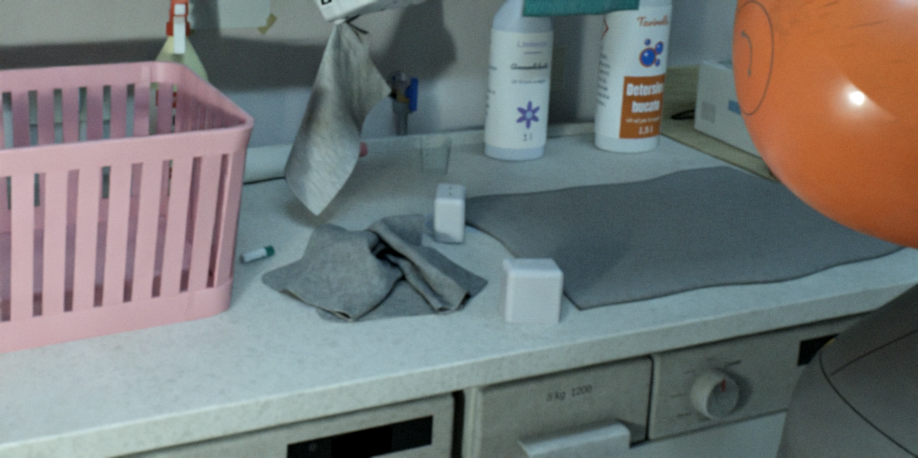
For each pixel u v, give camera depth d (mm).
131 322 884
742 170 1413
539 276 920
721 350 1048
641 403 1017
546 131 1541
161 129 1147
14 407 761
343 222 1163
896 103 381
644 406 1020
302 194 1126
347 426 889
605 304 967
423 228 1086
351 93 1144
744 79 448
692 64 1713
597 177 1359
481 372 862
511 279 920
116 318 877
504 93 1402
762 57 432
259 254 1045
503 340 893
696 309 968
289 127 1450
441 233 1108
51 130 1099
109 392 787
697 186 1323
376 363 845
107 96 1333
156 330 889
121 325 881
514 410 957
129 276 989
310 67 1446
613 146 1473
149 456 824
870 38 391
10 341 841
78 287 856
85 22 1315
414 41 1503
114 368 823
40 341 852
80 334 866
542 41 1394
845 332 509
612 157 1453
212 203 893
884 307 507
